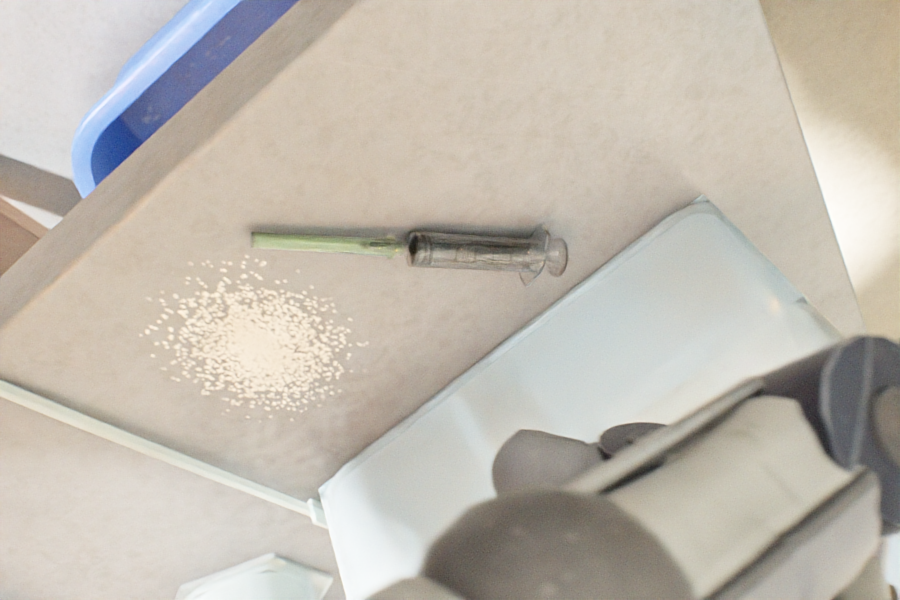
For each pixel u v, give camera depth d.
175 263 0.292
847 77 0.884
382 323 0.348
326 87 0.269
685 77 0.320
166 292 0.299
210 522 0.395
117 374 0.316
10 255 1.255
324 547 0.444
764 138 0.357
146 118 0.958
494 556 0.052
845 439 0.065
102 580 0.395
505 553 0.052
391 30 0.264
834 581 0.061
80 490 0.350
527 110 0.303
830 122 0.869
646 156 0.340
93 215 0.287
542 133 0.312
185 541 0.398
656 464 0.105
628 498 0.061
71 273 0.280
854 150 0.837
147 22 0.893
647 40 0.302
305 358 0.346
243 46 0.943
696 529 0.058
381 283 0.333
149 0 0.878
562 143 0.319
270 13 0.930
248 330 0.325
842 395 0.066
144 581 0.407
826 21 0.936
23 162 0.943
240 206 0.286
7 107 0.896
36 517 0.351
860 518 0.062
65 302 0.287
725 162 0.359
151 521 0.379
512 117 0.303
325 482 0.407
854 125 0.851
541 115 0.307
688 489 0.061
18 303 0.287
